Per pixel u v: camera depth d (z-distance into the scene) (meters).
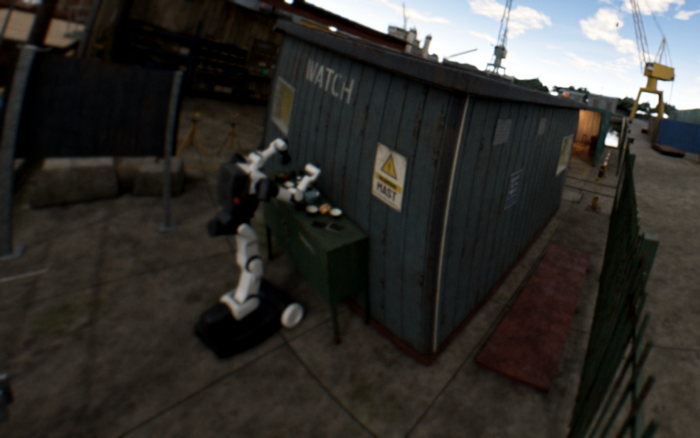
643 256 0.879
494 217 2.119
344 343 0.888
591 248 3.691
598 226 4.605
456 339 1.401
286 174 1.439
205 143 1.758
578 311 2.147
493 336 1.471
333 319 0.901
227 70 3.293
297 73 1.959
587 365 1.145
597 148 10.022
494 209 2.105
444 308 1.324
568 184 7.074
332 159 1.590
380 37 6.379
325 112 1.724
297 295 1.024
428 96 1.515
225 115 2.748
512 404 0.908
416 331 1.135
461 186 1.565
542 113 3.104
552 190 4.332
